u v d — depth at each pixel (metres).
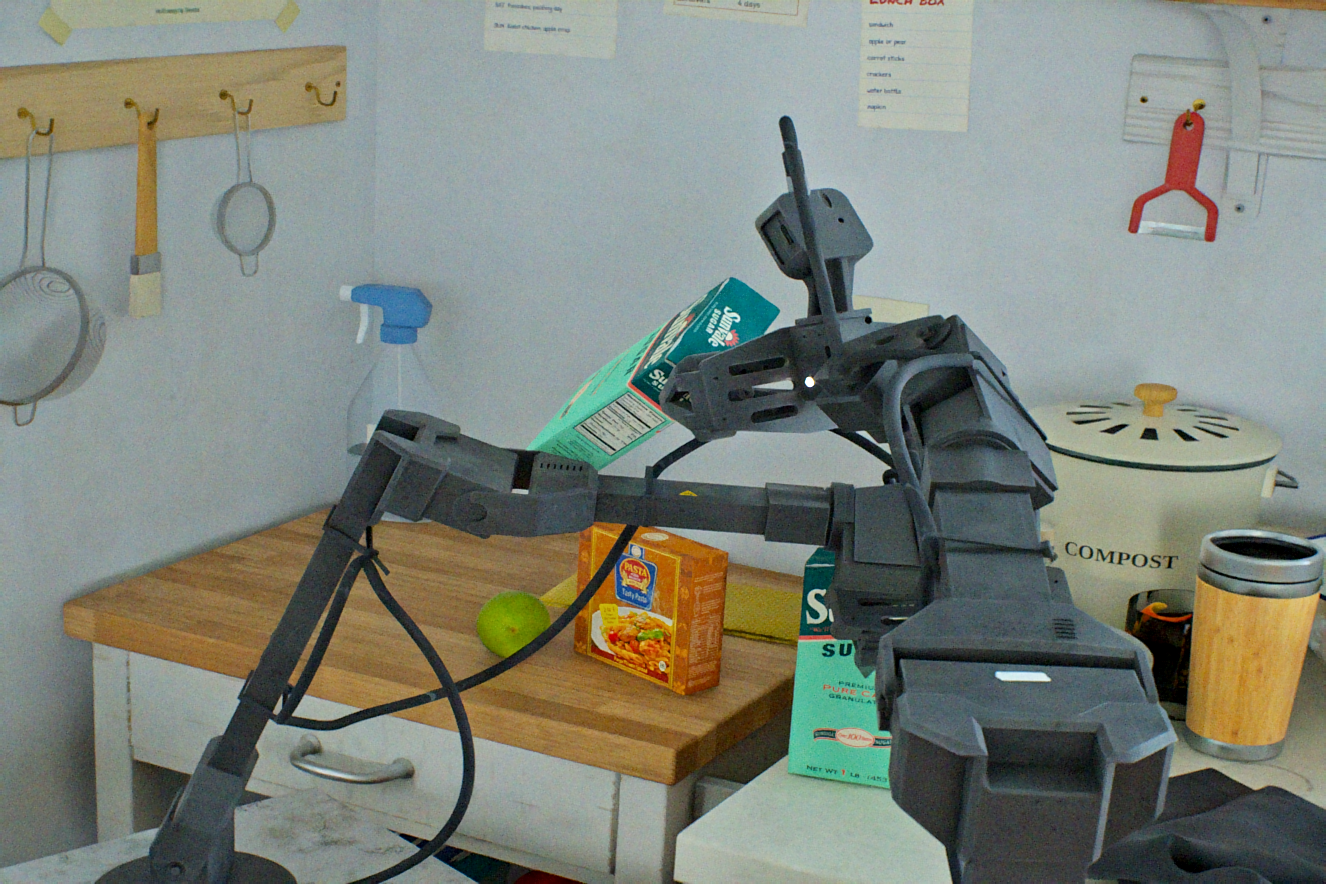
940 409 1.032
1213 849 1.312
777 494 1.251
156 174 1.837
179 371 1.974
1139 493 1.653
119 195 1.858
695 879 1.386
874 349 1.036
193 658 1.800
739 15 1.946
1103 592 1.690
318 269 2.123
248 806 1.633
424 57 2.111
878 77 1.900
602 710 1.669
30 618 1.870
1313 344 1.787
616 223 2.061
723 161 1.992
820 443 2.021
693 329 1.245
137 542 1.972
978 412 1.008
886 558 1.227
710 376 1.127
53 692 1.915
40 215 1.782
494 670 1.285
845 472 2.017
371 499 1.230
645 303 2.069
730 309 1.264
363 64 2.119
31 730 1.900
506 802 1.707
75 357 1.833
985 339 1.919
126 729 1.883
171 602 1.867
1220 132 1.761
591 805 1.669
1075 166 1.841
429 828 1.758
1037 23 1.824
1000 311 1.906
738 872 1.369
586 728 1.634
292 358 2.116
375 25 2.123
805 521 1.240
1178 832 1.363
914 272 1.934
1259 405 1.821
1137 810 0.795
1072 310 1.875
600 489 1.241
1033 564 0.911
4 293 1.764
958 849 0.792
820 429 1.168
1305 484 1.821
